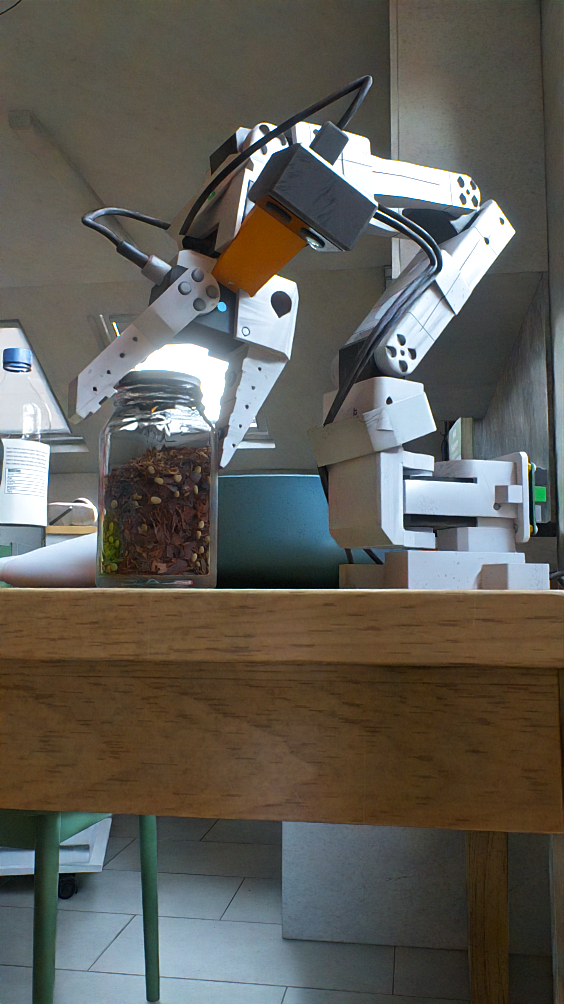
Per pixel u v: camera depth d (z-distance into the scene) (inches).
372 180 17.43
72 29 100.36
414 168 18.24
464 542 18.52
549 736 13.50
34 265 172.18
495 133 76.48
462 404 125.90
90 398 14.66
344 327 185.72
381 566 18.59
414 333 17.80
